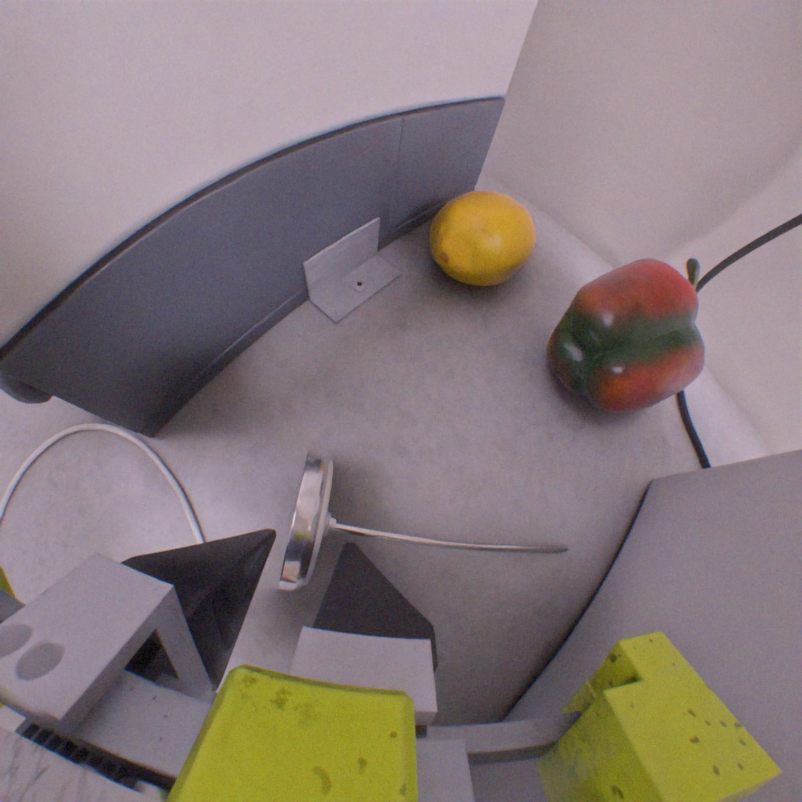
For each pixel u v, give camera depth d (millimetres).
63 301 54
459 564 121
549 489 136
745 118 82
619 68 107
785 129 72
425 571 119
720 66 75
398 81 82
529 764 61
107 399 87
